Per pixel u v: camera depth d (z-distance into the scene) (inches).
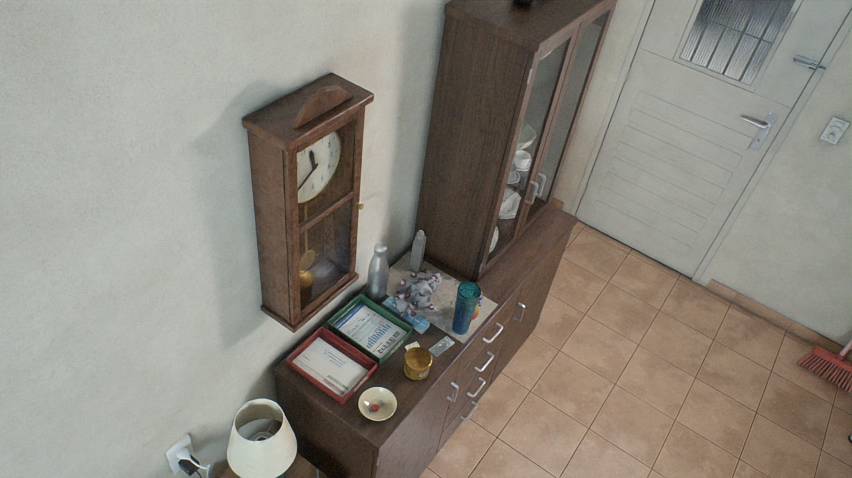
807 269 134.91
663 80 131.80
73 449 58.82
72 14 39.32
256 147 57.92
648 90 134.75
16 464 53.76
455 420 108.47
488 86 77.07
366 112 72.49
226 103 53.73
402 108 78.88
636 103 137.79
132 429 64.80
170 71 47.43
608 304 143.65
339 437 82.17
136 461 68.12
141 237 53.08
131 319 56.85
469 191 87.96
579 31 80.27
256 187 61.43
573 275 148.90
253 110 56.88
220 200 59.05
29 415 52.31
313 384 81.03
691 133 134.20
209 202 57.93
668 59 129.03
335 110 58.58
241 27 51.07
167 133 50.03
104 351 55.97
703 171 136.89
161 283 57.84
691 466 117.06
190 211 56.44
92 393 57.30
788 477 117.92
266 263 68.13
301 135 55.29
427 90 81.99
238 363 75.81
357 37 64.35
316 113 57.00
